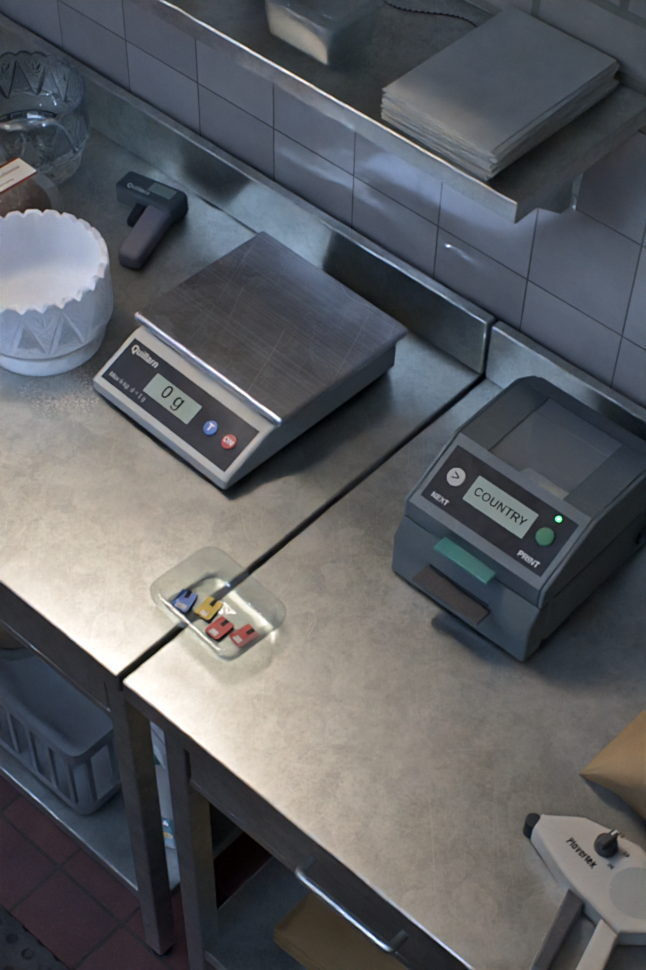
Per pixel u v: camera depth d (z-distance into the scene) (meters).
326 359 2.177
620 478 1.937
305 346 2.192
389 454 2.196
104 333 2.299
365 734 1.914
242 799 1.998
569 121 1.801
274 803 1.854
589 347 2.163
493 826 1.843
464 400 2.254
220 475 2.116
